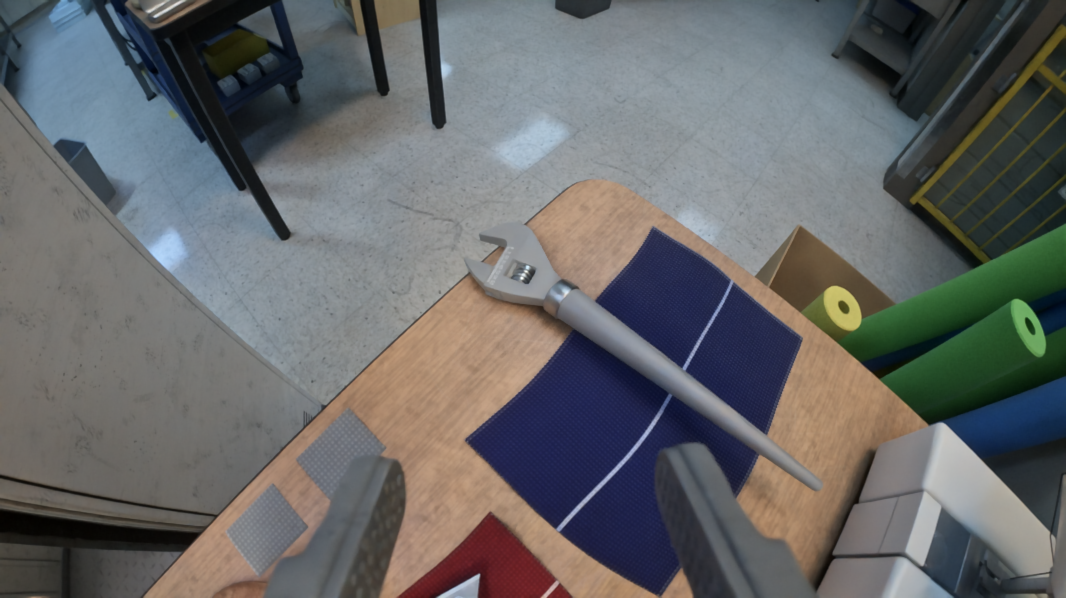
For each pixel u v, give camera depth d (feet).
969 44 4.690
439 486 0.773
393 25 6.037
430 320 0.935
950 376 1.075
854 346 1.775
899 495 0.642
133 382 0.929
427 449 0.805
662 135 4.985
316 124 4.738
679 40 6.385
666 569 0.718
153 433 0.978
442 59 5.515
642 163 4.697
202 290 3.561
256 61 4.418
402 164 4.443
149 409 0.981
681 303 0.992
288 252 3.828
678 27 6.666
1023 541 0.508
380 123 4.766
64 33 7.244
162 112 4.925
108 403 0.810
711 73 5.924
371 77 5.250
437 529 0.735
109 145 4.579
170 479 1.008
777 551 0.199
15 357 0.529
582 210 1.112
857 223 4.646
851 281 2.203
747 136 5.193
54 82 5.740
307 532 0.702
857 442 0.854
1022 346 0.804
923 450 0.647
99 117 4.946
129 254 0.959
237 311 3.493
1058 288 0.842
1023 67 2.635
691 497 0.256
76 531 0.848
